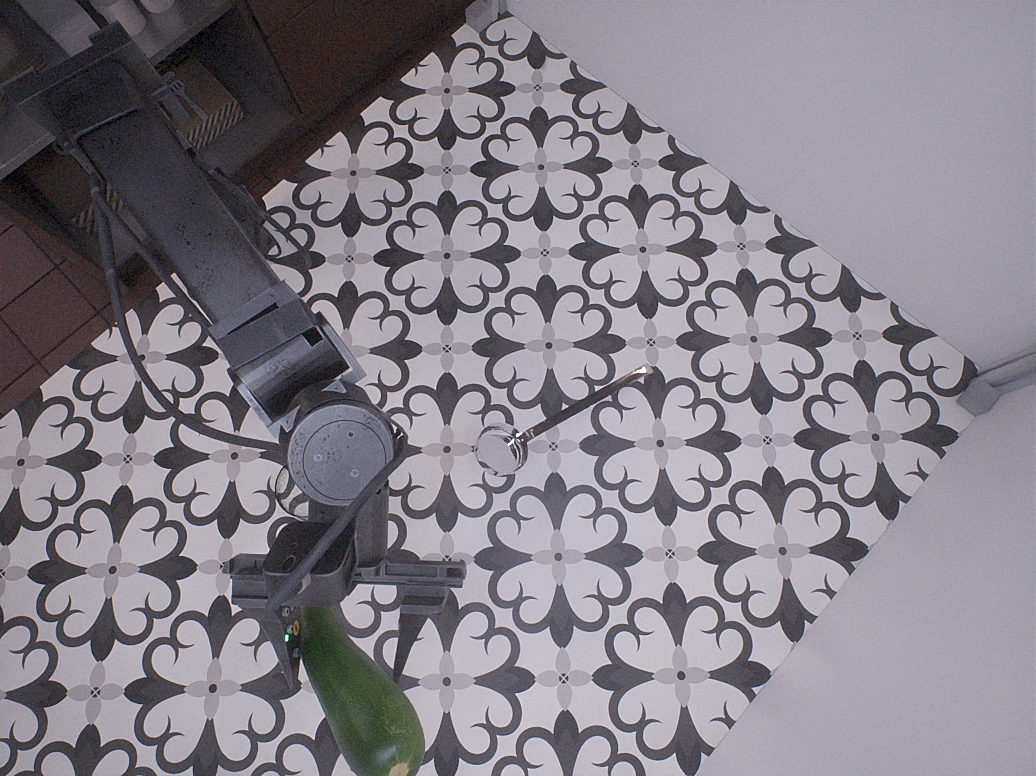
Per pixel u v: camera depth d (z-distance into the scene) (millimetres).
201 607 747
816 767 529
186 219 426
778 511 765
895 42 588
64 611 748
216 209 430
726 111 797
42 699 724
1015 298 697
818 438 788
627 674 721
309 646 479
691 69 788
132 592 753
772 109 744
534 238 867
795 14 637
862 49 615
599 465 783
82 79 423
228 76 1834
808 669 660
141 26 1405
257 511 775
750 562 750
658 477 778
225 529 770
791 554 752
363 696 416
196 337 836
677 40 770
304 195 890
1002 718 410
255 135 1780
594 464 784
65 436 804
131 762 705
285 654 461
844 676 595
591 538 761
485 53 948
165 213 425
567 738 704
